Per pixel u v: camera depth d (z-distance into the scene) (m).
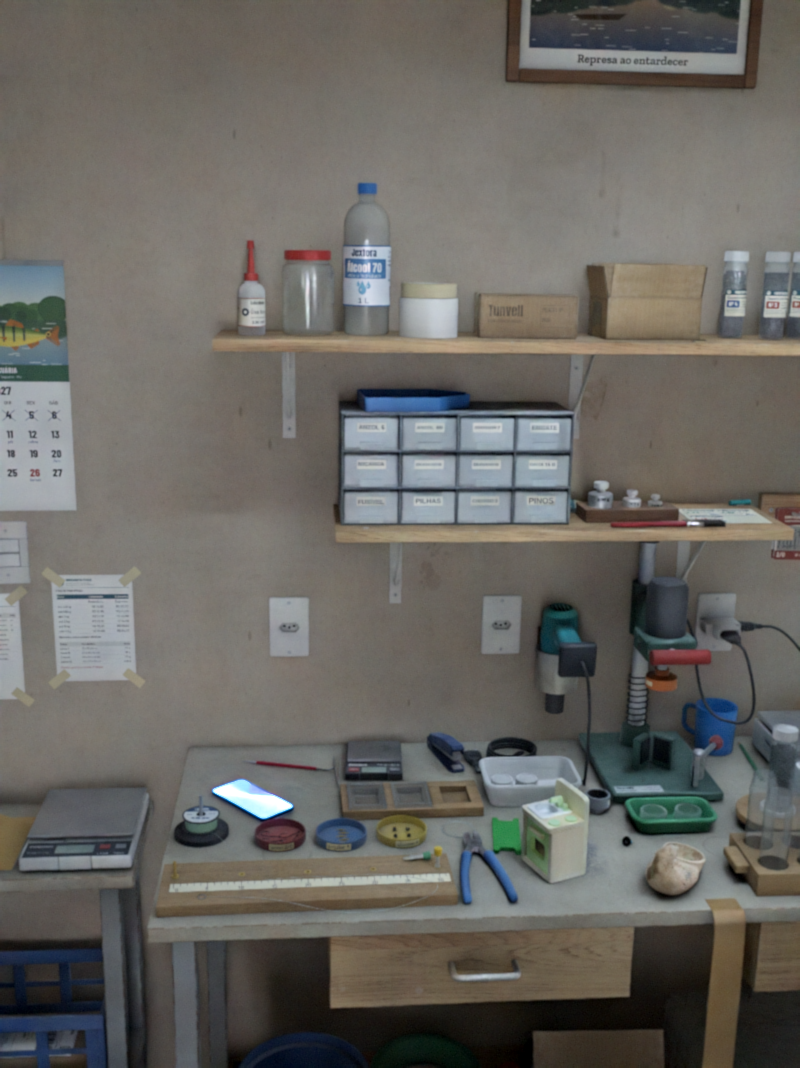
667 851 1.714
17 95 1.940
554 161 2.038
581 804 1.774
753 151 2.062
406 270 2.063
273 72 1.964
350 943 1.706
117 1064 2.103
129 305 2.038
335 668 2.235
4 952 2.265
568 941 1.735
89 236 2.004
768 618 2.284
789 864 1.765
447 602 2.221
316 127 1.991
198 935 1.648
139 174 1.986
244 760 2.179
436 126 2.007
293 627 2.207
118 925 2.035
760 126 2.052
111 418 2.083
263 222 2.022
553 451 1.984
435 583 2.210
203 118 1.973
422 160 2.019
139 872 2.306
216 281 2.040
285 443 2.120
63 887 1.976
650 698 2.305
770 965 1.775
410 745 2.257
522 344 1.891
